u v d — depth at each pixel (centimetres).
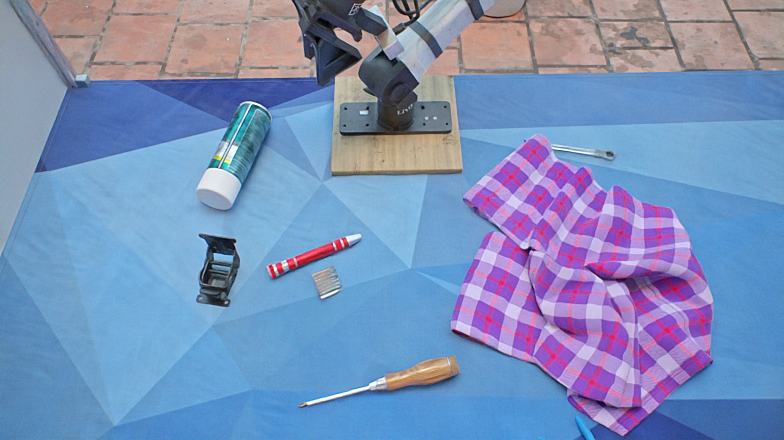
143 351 81.3
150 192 96.1
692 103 107.6
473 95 108.5
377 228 92.5
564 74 111.6
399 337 82.6
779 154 101.1
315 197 95.7
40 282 87.1
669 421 76.4
